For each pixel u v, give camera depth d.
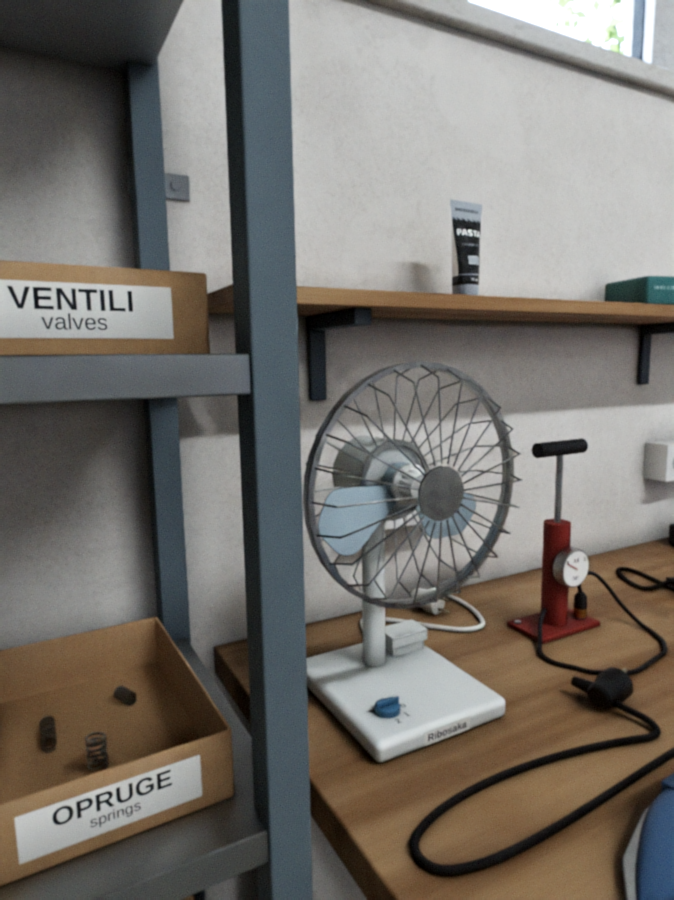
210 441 0.814
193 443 0.804
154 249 0.708
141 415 0.767
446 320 0.977
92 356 0.359
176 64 0.736
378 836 0.501
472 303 0.797
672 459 1.229
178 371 0.384
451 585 0.668
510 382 1.060
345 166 0.860
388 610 0.959
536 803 0.535
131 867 0.426
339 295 0.703
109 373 0.364
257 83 0.381
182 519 0.763
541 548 1.149
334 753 0.609
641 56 1.289
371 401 0.928
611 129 1.102
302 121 0.821
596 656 0.799
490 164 0.981
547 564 0.867
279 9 0.381
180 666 0.613
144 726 0.588
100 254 0.722
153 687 0.659
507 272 1.026
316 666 0.737
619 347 1.185
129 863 0.429
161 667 0.697
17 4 0.564
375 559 0.715
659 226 1.198
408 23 0.880
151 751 0.549
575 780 0.564
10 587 0.719
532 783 0.561
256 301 0.398
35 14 0.581
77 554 0.751
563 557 0.838
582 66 1.044
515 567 1.121
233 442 0.830
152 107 0.688
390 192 0.899
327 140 0.842
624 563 1.160
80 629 0.763
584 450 0.864
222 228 0.787
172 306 0.432
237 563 0.855
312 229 0.847
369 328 0.911
